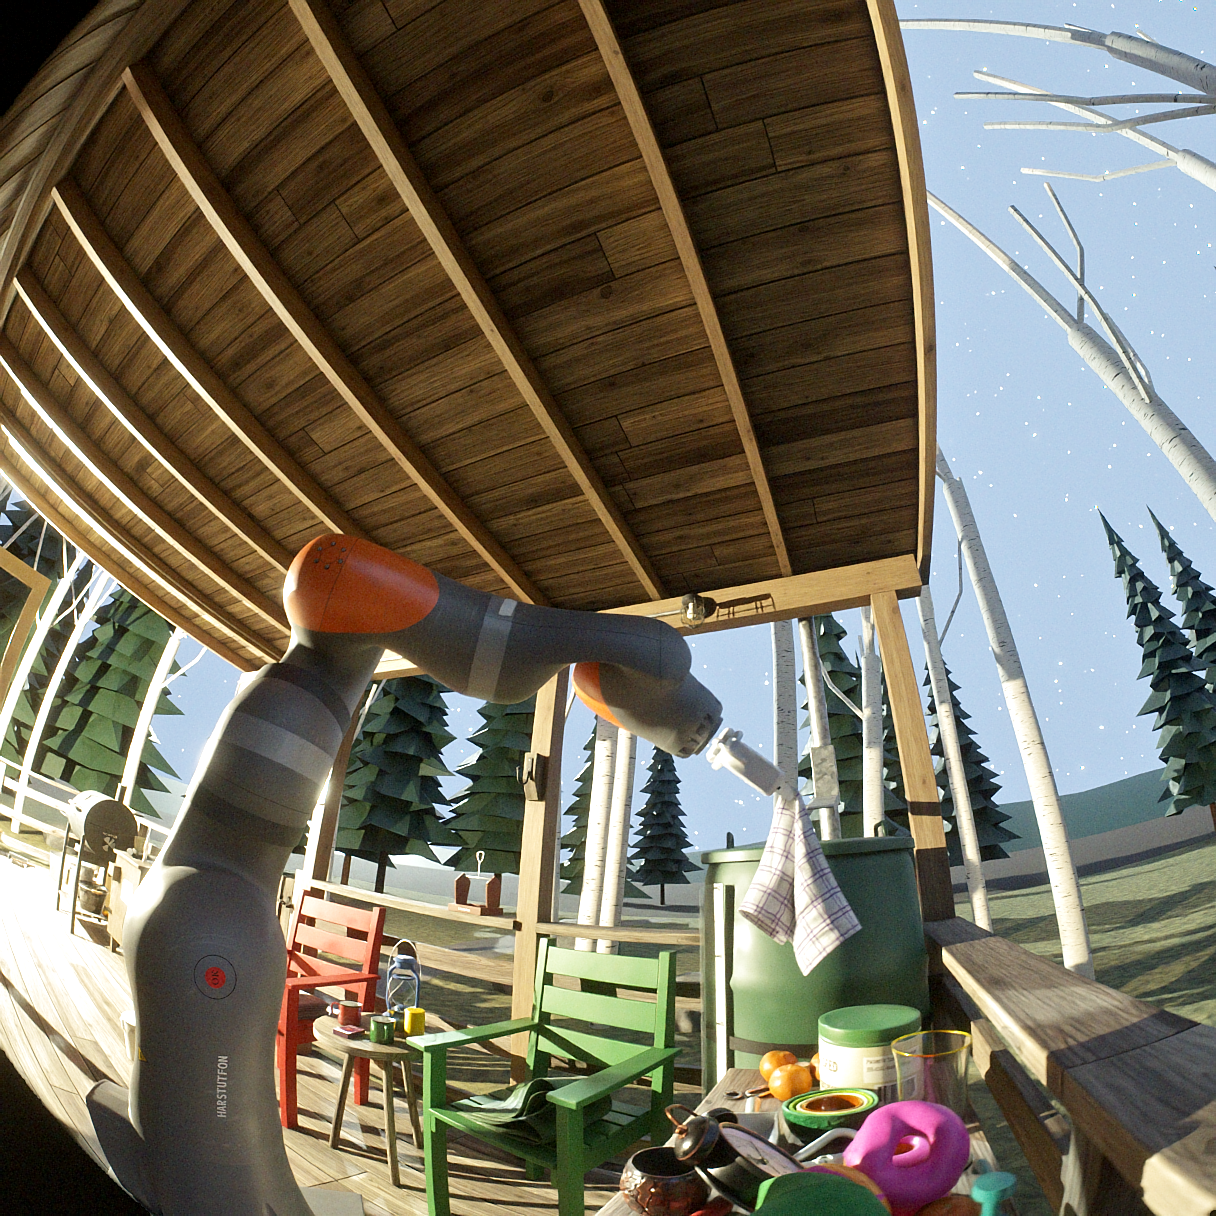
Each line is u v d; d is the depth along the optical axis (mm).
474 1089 1759
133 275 1041
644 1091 1938
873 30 726
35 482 1733
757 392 1547
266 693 430
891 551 2105
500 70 832
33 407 1347
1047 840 2833
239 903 322
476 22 731
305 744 436
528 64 827
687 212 1125
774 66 833
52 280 931
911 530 2000
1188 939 2498
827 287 1263
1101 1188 142
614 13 743
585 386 1547
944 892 1338
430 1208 750
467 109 899
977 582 3995
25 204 500
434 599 550
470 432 1687
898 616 1856
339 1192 298
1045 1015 368
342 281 1224
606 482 1863
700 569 2246
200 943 262
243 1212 132
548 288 1290
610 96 899
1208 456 2028
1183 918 3125
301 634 513
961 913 8029
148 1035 192
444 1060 1056
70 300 1028
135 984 212
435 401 1582
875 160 983
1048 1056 276
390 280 1240
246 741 394
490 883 1853
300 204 1022
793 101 894
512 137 965
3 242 524
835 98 878
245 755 387
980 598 3934
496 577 2335
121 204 843
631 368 1493
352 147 928
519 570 2265
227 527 2080
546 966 1528
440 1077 1018
